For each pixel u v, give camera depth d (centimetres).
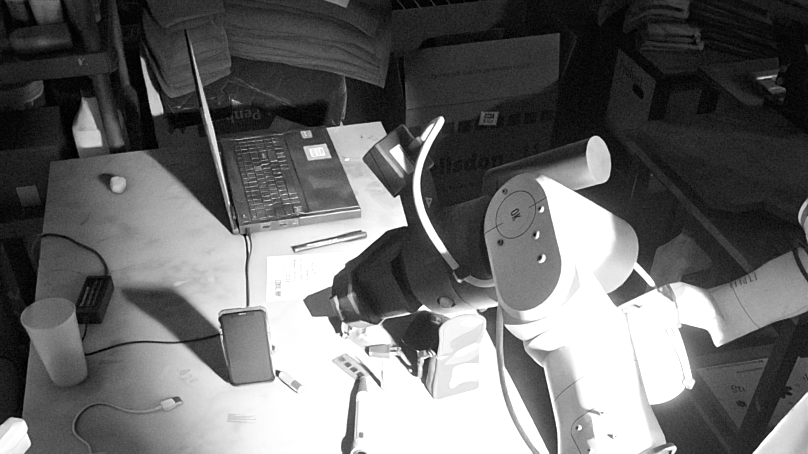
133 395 133.8
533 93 284.9
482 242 65.7
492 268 61.8
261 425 128.1
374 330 143.4
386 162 67.3
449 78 277.9
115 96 221.5
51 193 180.1
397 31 300.5
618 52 302.6
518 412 128.2
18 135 209.1
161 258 161.1
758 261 175.3
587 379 57.8
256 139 189.8
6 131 210.8
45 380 137.1
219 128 257.8
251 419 129.0
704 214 188.7
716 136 199.9
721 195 181.1
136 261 160.6
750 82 234.9
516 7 304.1
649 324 101.1
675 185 198.1
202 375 136.7
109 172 185.8
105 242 165.7
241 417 129.4
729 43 266.8
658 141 199.1
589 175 62.2
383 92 308.8
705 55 266.0
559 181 63.8
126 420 129.8
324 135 190.0
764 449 51.7
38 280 157.3
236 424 128.4
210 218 170.7
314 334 143.2
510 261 60.4
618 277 66.0
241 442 125.6
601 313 57.7
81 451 125.4
